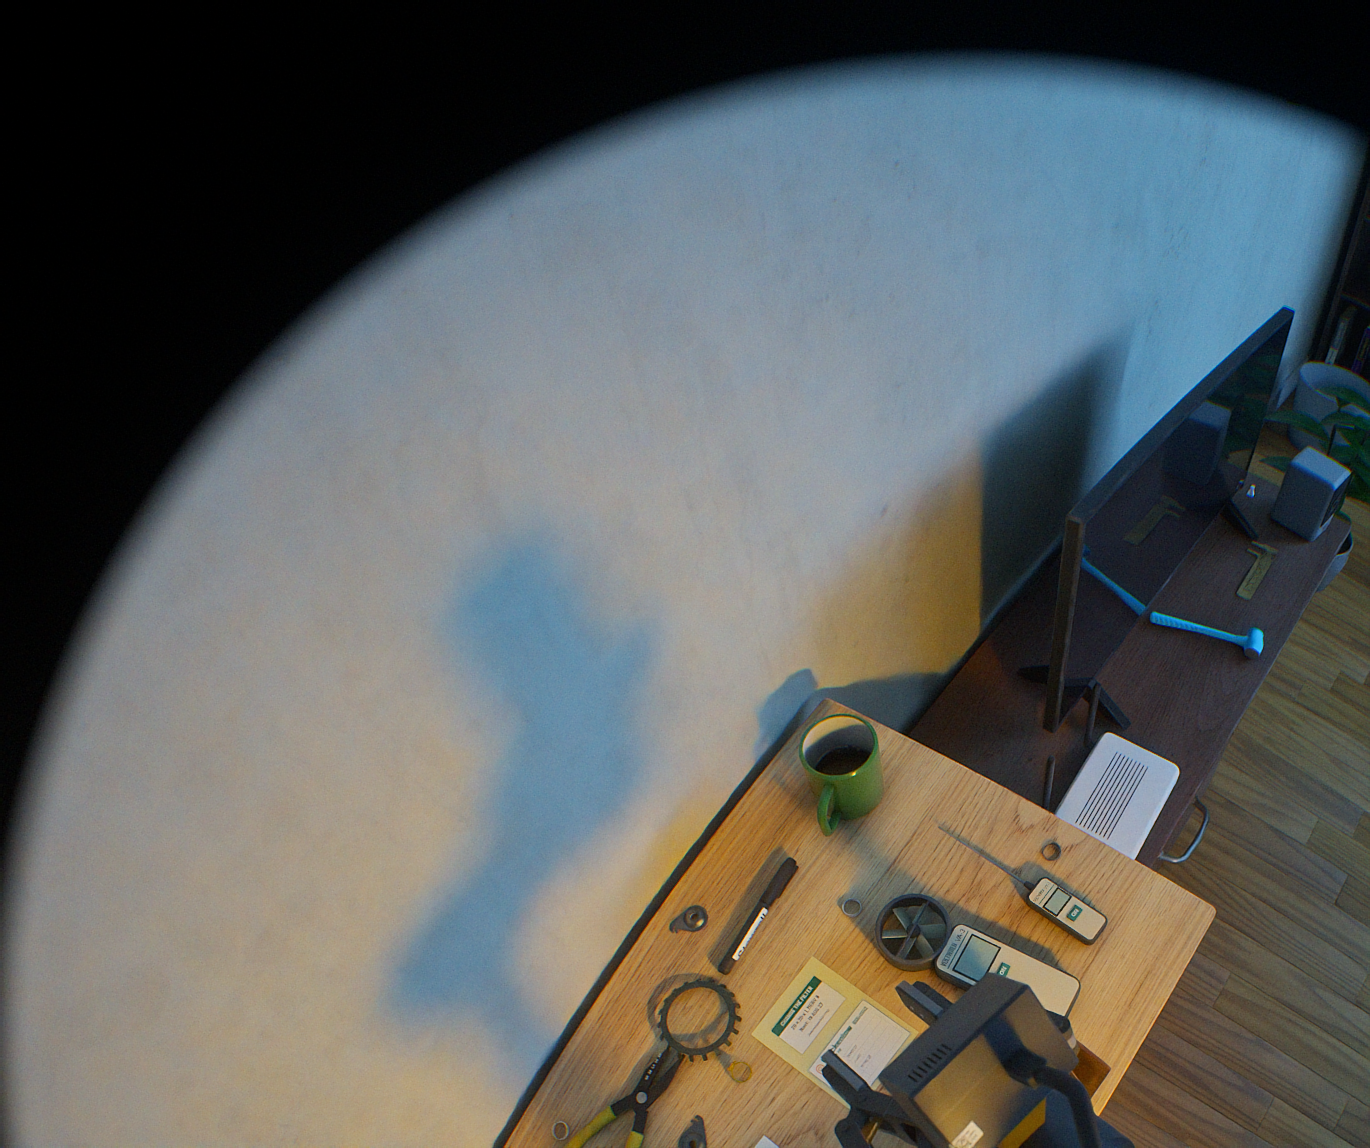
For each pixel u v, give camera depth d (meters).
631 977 0.920
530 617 0.543
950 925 0.901
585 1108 0.888
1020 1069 0.362
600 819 0.778
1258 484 1.448
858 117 0.380
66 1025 0.301
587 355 0.410
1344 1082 1.664
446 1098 0.764
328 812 0.465
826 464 0.731
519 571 0.503
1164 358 1.234
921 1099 0.356
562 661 0.605
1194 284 1.104
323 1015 0.551
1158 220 0.847
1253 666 1.334
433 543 0.417
